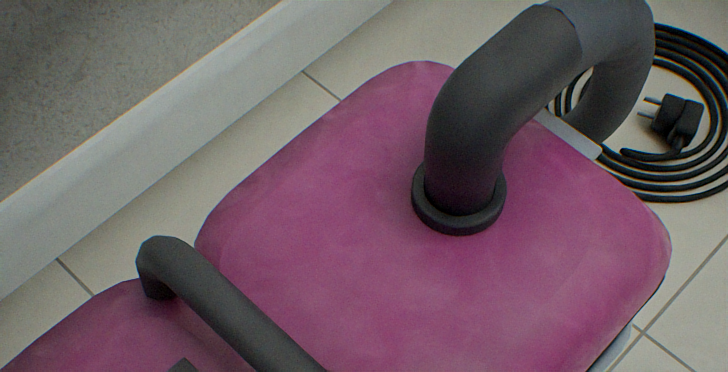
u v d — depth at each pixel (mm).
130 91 557
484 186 315
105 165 571
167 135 603
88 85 522
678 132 623
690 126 617
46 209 555
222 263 337
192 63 587
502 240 342
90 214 596
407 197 351
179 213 618
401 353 318
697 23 709
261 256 338
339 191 353
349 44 697
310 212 348
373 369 315
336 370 315
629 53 357
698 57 683
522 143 366
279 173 361
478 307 327
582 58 302
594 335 339
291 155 367
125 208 620
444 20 710
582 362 341
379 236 343
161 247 279
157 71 564
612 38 316
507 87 278
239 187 363
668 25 708
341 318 325
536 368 322
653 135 653
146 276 300
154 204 622
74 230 595
